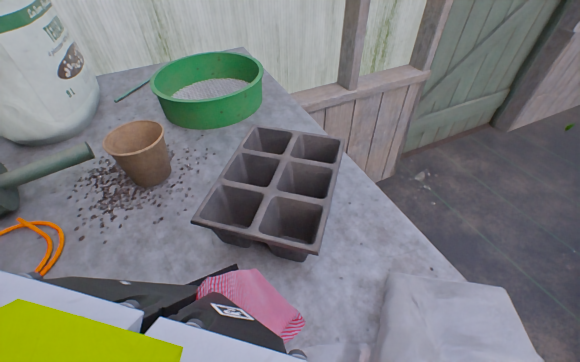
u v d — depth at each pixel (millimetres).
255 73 587
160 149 387
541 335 1060
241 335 75
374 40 1118
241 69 619
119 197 401
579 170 1653
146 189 410
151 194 404
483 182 1611
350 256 325
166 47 833
